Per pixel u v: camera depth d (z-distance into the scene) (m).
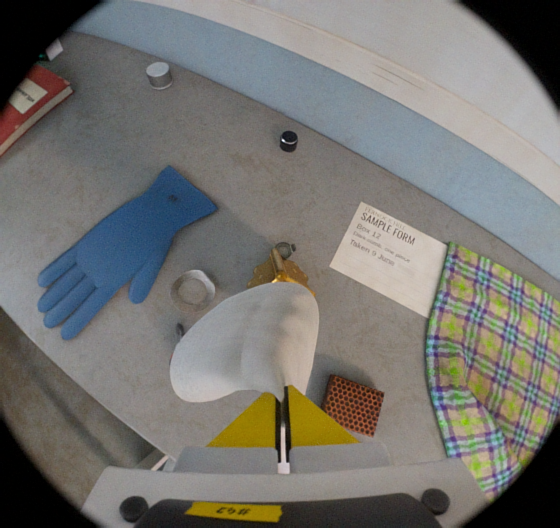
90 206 0.332
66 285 0.291
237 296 0.219
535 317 0.325
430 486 0.053
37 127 0.370
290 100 0.382
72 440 0.948
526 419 0.280
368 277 0.329
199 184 0.354
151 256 0.310
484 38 0.196
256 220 0.343
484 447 0.253
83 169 0.349
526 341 0.313
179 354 0.160
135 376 0.273
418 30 0.226
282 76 0.354
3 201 0.325
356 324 0.309
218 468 0.070
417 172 0.364
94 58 0.429
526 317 0.322
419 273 0.336
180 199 0.338
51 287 0.290
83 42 0.448
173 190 0.342
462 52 0.220
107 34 0.444
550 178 0.254
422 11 0.209
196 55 0.396
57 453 0.921
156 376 0.275
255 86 0.392
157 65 0.392
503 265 0.351
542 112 0.213
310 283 0.321
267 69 0.356
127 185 0.346
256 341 0.136
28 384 0.996
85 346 0.277
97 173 0.349
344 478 0.057
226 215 0.342
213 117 0.394
